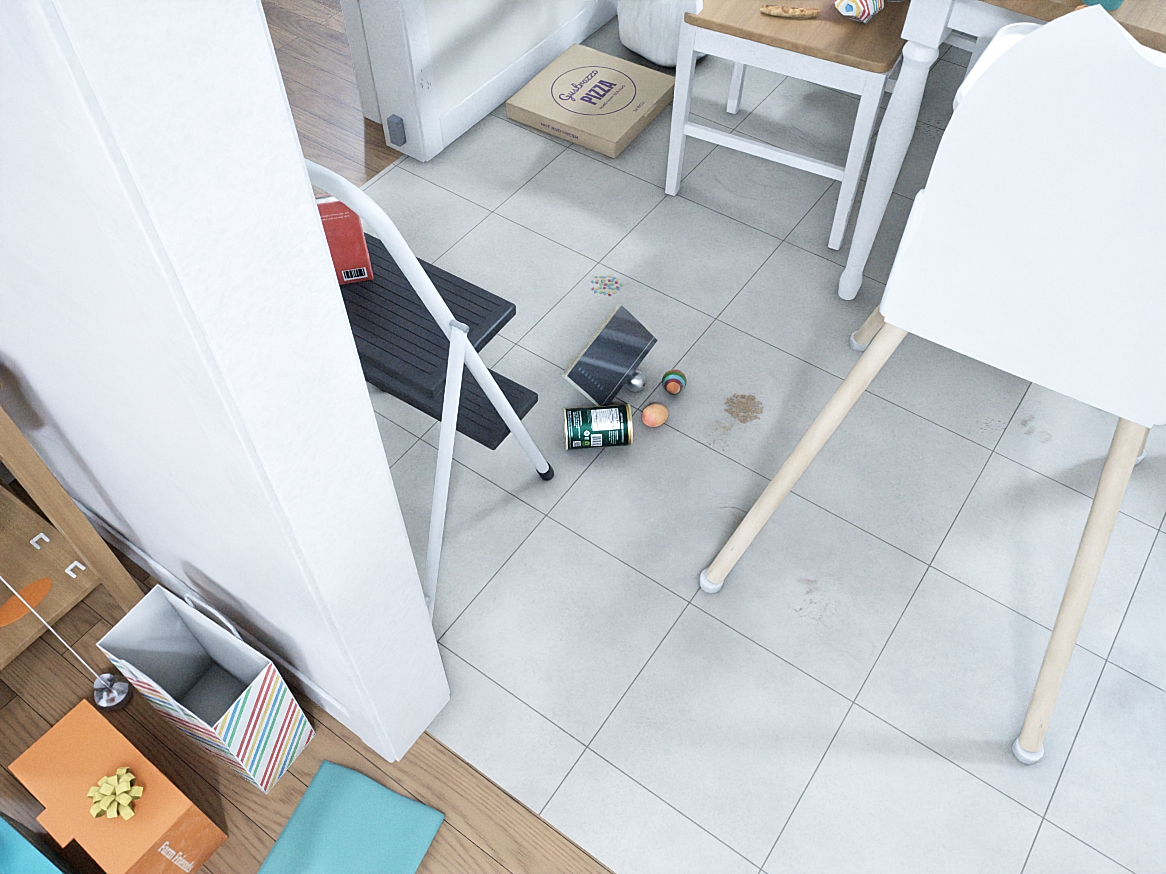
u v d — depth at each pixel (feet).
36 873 4.027
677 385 6.158
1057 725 4.931
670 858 4.548
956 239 3.652
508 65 8.170
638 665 5.143
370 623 3.843
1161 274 3.267
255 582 4.035
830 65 6.165
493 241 7.224
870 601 5.367
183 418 3.018
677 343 6.575
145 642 4.565
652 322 6.698
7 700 5.046
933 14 5.094
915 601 5.366
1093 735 4.898
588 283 6.941
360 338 4.482
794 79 8.510
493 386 4.633
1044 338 3.763
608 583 5.446
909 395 6.280
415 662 4.414
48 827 4.139
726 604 5.361
